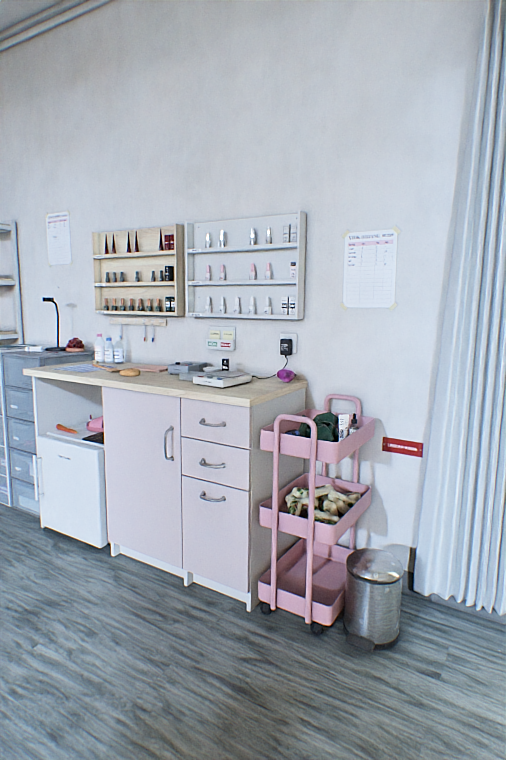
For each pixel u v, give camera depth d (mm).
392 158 1786
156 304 2478
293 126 1975
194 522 1909
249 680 1507
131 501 2089
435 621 1797
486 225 1618
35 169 2863
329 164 1915
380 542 2003
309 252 2008
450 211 1705
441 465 1750
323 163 1928
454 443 1753
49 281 2926
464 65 1626
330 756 1257
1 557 2212
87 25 2501
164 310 2454
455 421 1746
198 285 2320
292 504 1797
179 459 1908
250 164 2101
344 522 1683
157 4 2254
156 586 1999
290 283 2011
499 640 1698
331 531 1606
